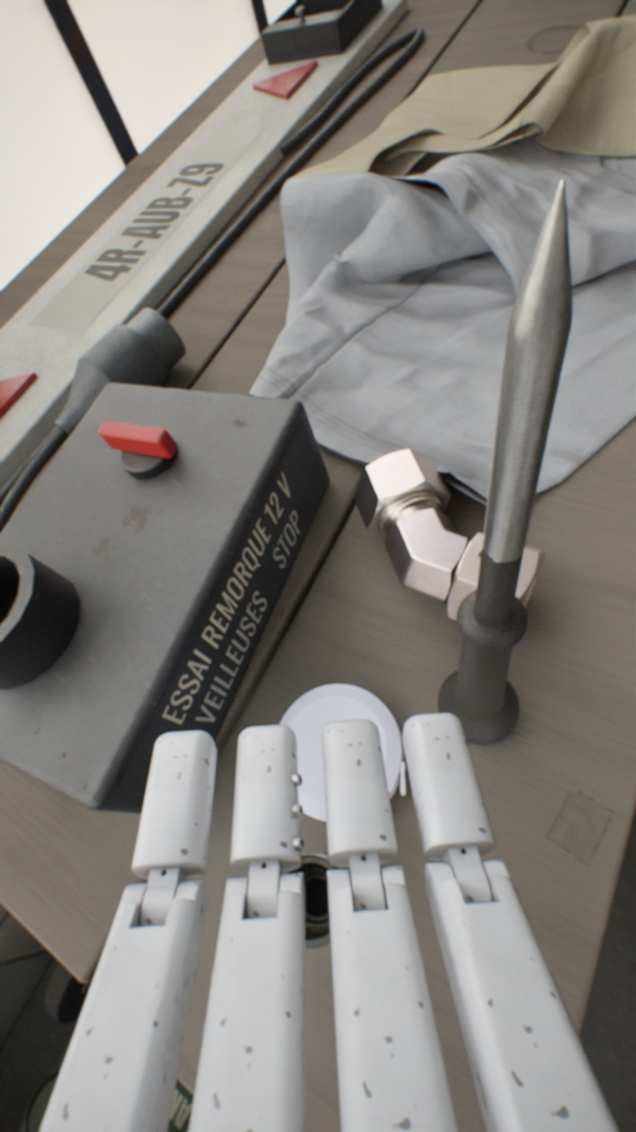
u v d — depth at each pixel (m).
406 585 0.205
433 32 0.517
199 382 0.339
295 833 0.100
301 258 0.339
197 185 0.453
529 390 0.053
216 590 0.187
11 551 0.181
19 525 0.225
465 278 0.316
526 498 0.070
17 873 0.211
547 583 0.212
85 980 0.186
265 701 0.219
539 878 0.166
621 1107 0.667
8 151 0.516
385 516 0.215
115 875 0.200
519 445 0.061
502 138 0.346
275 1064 0.067
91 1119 0.063
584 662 0.193
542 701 0.191
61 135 0.554
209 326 0.367
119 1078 0.067
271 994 0.075
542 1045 0.068
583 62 0.314
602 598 0.203
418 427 0.268
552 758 0.181
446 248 0.301
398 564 0.207
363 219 0.312
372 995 0.074
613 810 0.169
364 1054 0.068
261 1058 0.068
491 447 0.250
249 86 0.539
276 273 0.383
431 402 0.274
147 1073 0.068
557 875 0.165
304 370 0.294
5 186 0.523
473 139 0.354
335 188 0.298
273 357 0.298
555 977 0.153
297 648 0.227
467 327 0.295
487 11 0.508
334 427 0.279
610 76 0.330
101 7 0.548
